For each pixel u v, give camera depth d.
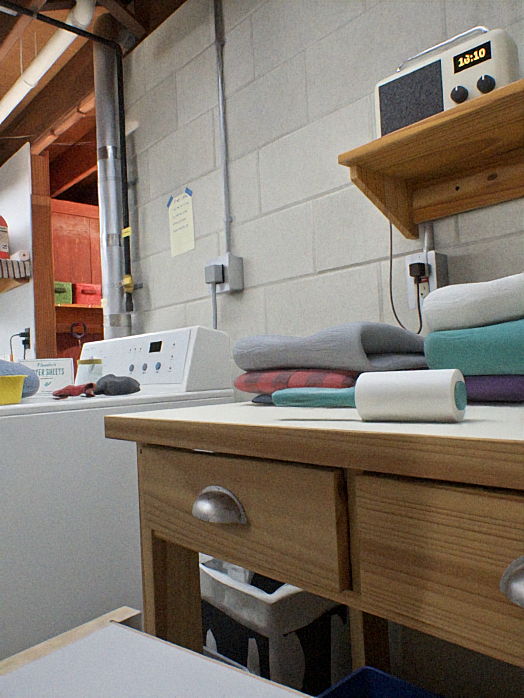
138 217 2.134
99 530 1.232
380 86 1.105
